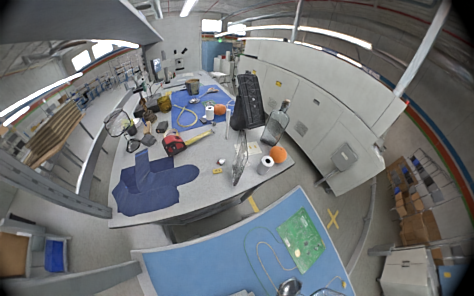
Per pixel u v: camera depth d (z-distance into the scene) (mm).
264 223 249
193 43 936
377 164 424
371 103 394
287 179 1311
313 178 1333
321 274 113
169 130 427
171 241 631
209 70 4308
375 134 428
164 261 151
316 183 1227
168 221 536
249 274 154
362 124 543
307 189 1219
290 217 256
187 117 508
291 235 220
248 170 355
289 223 244
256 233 231
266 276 146
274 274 148
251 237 223
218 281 138
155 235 739
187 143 393
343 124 761
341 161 815
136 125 435
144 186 272
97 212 128
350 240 609
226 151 397
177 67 765
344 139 786
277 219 255
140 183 275
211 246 202
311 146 1273
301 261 161
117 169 287
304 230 225
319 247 178
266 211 273
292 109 1405
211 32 6678
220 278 144
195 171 332
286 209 274
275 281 132
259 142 441
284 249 195
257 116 380
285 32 4712
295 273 139
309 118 1184
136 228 720
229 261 178
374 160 458
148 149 367
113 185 245
